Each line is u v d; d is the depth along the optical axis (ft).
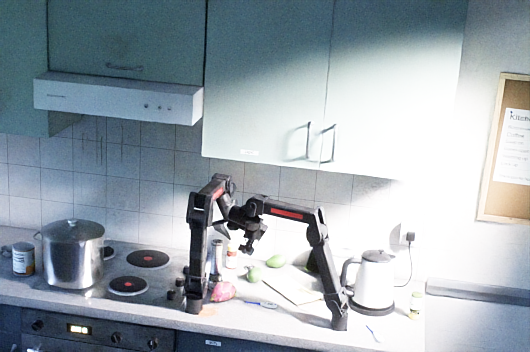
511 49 10.333
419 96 9.629
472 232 11.151
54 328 10.370
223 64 9.930
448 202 11.083
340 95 9.792
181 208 11.781
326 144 10.007
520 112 10.516
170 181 11.683
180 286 10.805
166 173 11.656
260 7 9.641
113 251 11.663
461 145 10.816
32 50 10.311
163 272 11.190
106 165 11.784
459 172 10.930
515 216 10.944
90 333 10.296
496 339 11.566
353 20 9.497
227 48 9.861
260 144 10.157
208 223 9.845
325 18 9.547
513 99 10.484
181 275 11.138
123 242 12.089
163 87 9.904
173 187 11.703
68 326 10.322
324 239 9.780
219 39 9.845
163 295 10.562
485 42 10.363
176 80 10.097
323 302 10.699
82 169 11.871
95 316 10.216
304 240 11.595
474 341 11.635
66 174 11.941
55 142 11.816
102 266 10.767
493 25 10.283
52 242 10.326
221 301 10.549
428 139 9.766
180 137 11.452
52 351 10.483
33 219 12.266
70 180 11.959
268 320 10.157
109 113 9.897
